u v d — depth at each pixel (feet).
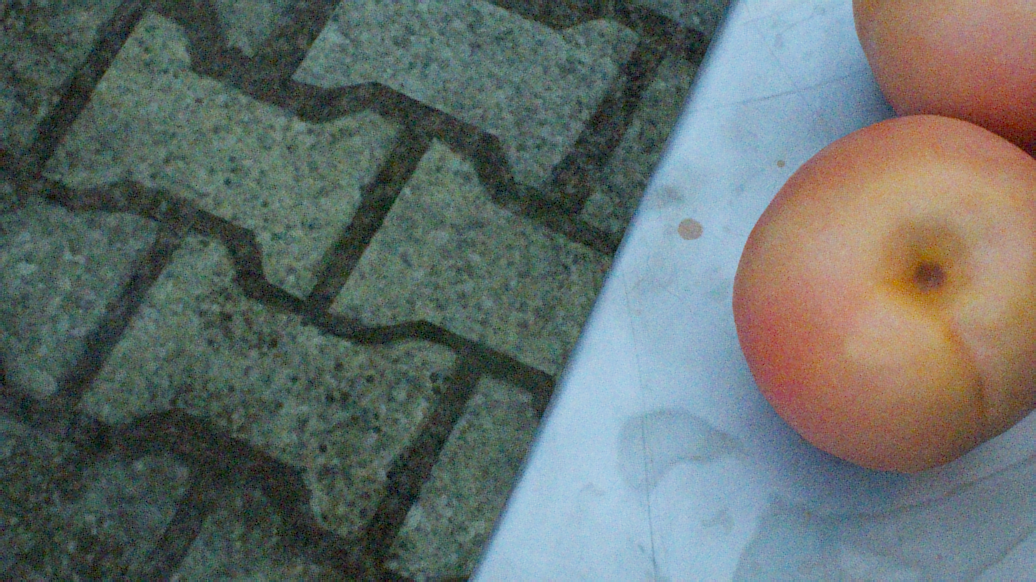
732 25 1.770
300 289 4.512
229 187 4.606
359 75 4.727
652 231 1.690
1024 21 1.498
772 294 1.468
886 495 1.605
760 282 1.480
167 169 4.620
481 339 4.478
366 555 4.287
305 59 4.743
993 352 1.421
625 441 1.618
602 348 1.648
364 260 4.543
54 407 4.401
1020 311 1.413
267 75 4.730
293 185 4.611
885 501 1.603
